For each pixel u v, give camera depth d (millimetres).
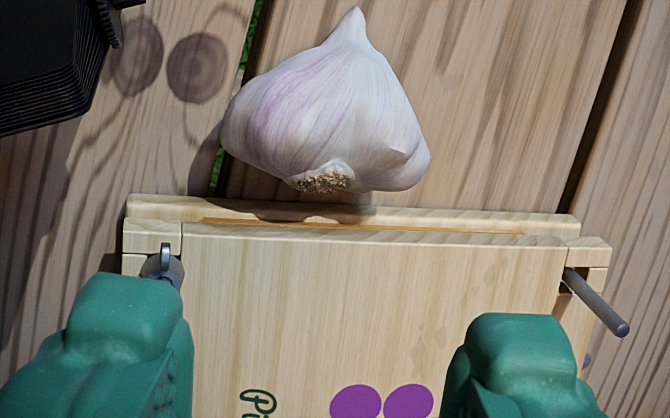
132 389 108
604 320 292
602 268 323
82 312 116
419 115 331
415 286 305
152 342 116
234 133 276
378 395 315
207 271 284
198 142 313
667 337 396
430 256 303
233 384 300
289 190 327
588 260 320
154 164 311
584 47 339
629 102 351
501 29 328
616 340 388
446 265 306
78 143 302
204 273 284
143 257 278
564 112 345
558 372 120
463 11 322
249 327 294
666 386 405
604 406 399
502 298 316
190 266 282
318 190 285
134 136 307
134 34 296
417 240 303
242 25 305
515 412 115
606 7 336
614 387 397
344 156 277
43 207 306
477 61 330
